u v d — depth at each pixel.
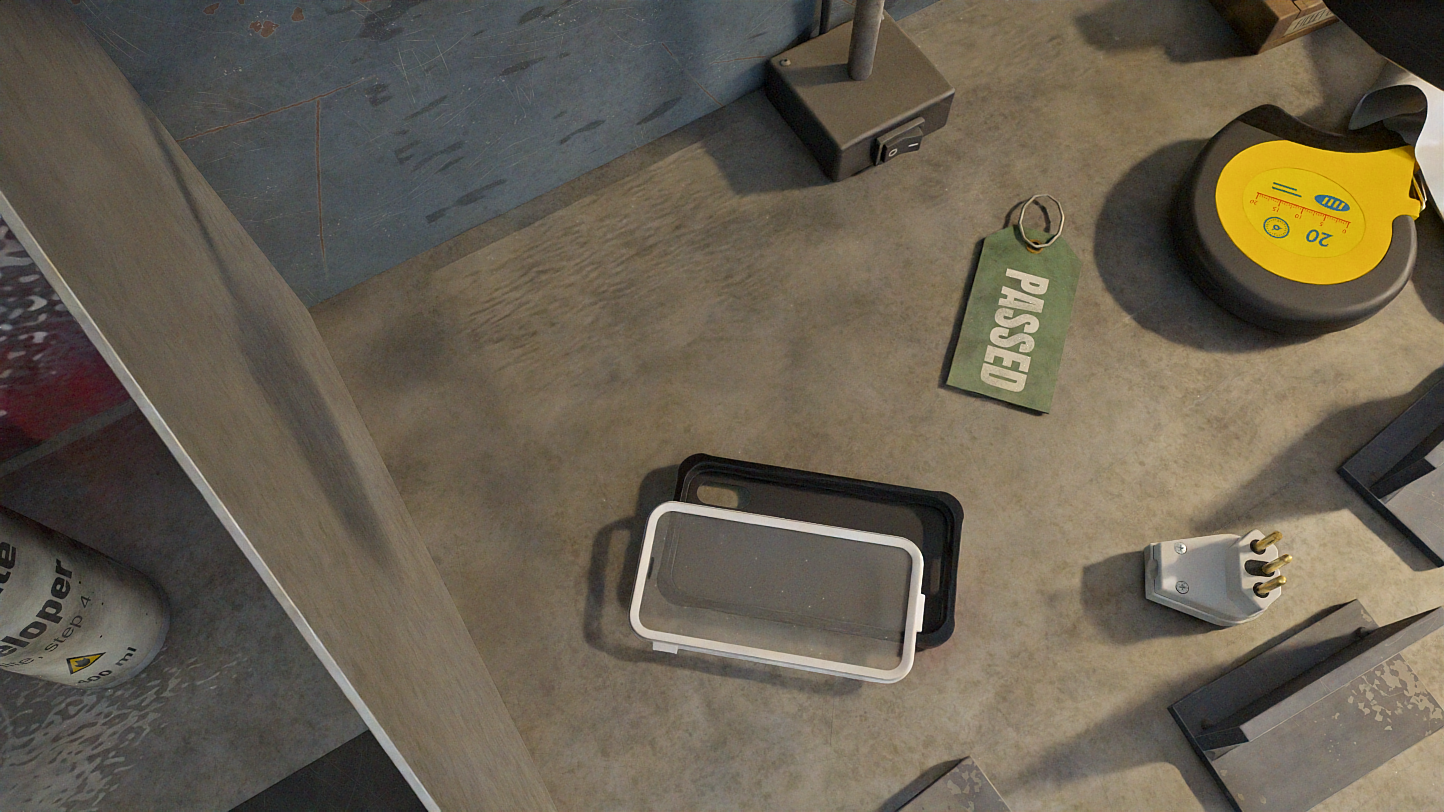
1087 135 0.667
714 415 0.589
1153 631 0.537
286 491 0.311
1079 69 0.689
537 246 0.636
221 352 0.327
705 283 0.625
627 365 0.603
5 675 0.533
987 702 0.523
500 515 0.566
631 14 0.563
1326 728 0.509
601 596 0.547
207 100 0.464
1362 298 0.582
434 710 0.348
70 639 0.471
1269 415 0.586
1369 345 0.603
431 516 0.566
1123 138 0.666
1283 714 0.464
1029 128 0.670
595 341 0.609
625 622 0.542
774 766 0.512
